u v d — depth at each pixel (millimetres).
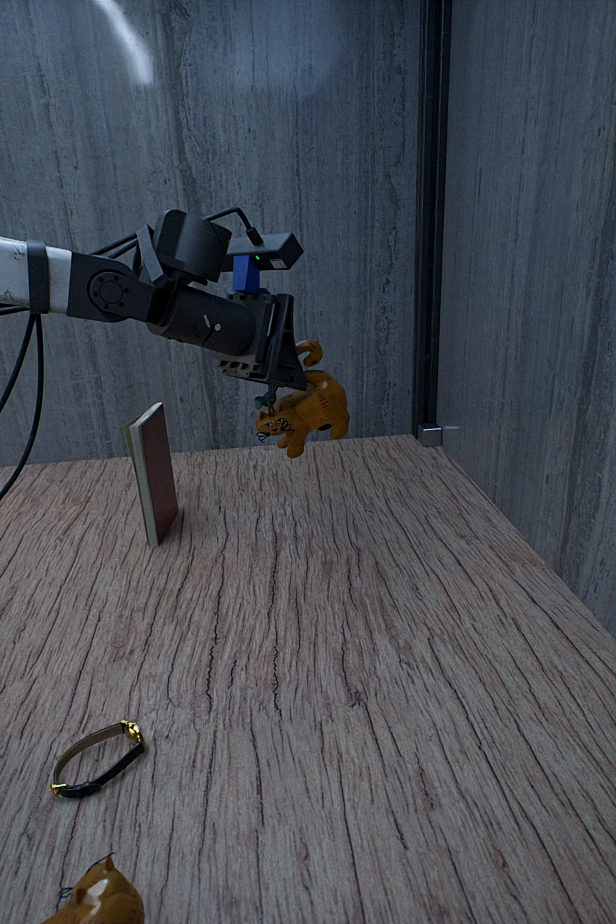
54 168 972
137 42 921
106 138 964
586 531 659
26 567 803
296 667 603
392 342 1145
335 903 395
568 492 691
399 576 745
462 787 470
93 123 955
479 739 511
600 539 633
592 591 657
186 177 999
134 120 960
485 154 841
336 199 1038
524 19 701
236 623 673
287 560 791
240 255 660
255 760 501
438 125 979
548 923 378
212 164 996
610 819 440
